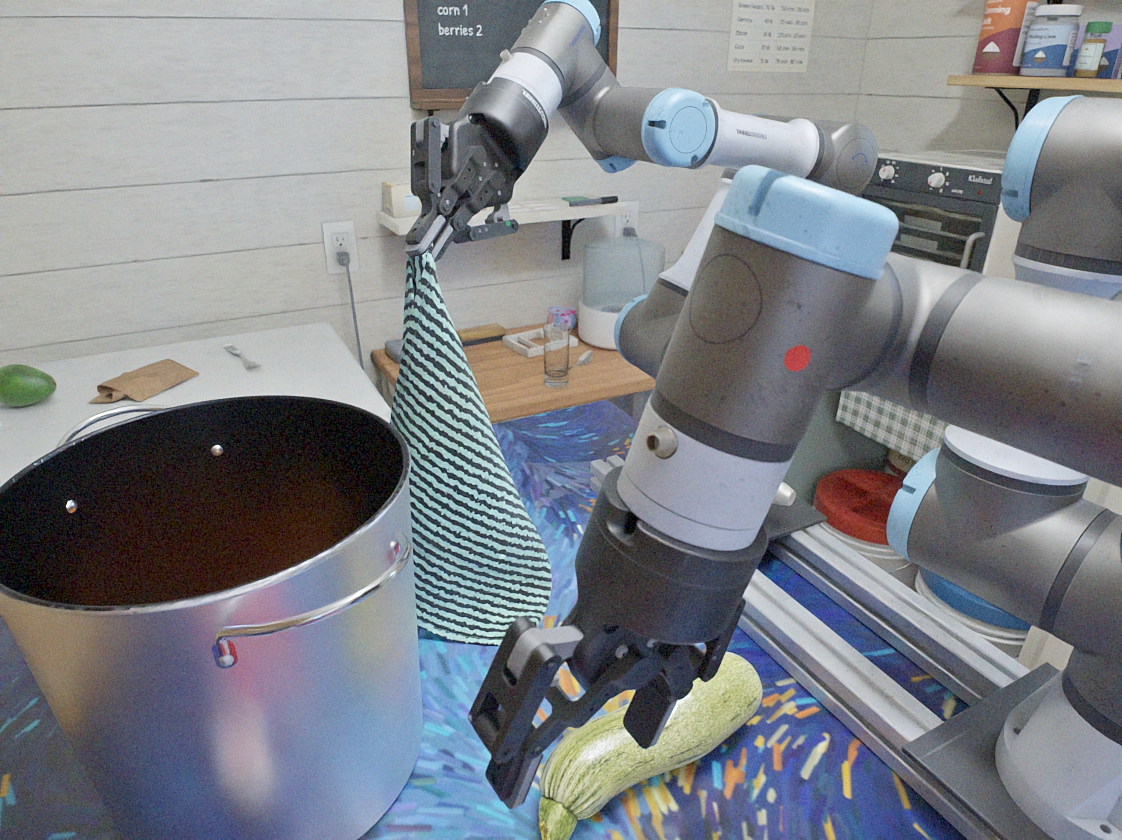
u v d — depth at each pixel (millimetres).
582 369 1614
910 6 1876
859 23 1980
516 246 1788
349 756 457
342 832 480
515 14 1550
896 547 525
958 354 272
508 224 631
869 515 1789
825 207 231
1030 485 440
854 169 700
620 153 670
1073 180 388
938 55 1838
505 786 327
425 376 601
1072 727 446
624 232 1895
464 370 609
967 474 463
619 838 505
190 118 1367
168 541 573
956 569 484
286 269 1562
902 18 1904
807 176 697
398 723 500
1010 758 483
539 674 285
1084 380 240
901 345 283
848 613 718
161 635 353
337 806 467
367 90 1489
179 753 395
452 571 663
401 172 1589
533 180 1737
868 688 577
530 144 611
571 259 1873
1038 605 443
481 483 641
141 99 1319
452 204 584
